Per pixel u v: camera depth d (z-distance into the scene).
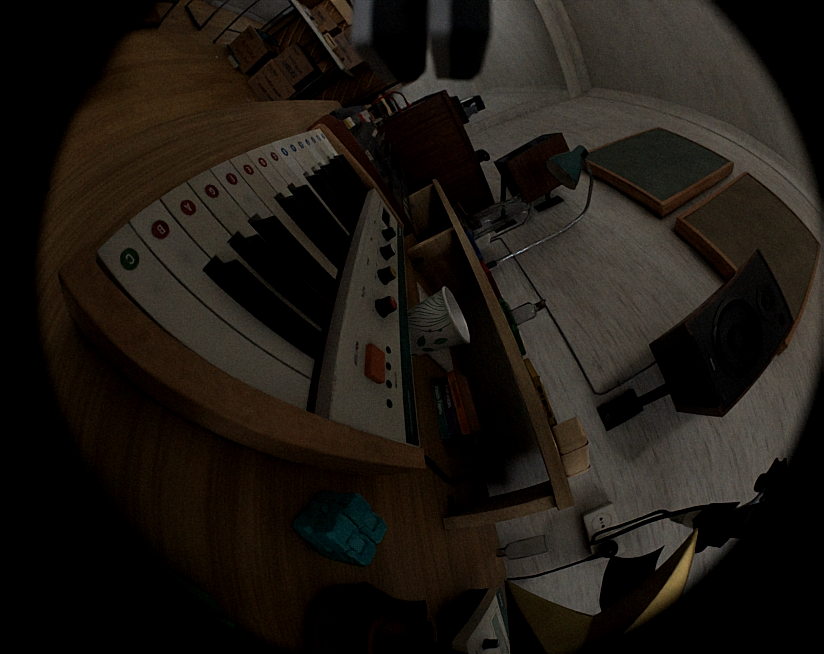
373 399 0.143
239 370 0.083
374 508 0.148
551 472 0.195
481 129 2.062
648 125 0.950
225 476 0.070
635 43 0.753
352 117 0.405
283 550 0.063
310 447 0.081
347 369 0.135
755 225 0.263
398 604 0.053
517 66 2.625
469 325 0.730
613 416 0.375
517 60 2.500
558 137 0.689
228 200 0.109
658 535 0.132
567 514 0.288
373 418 0.133
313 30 0.948
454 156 0.883
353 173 0.324
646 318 0.460
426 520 0.189
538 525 0.298
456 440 0.379
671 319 0.415
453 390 0.369
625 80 1.171
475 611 0.083
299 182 0.195
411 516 0.176
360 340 0.163
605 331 0.507
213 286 0.086
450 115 0.768
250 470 0.087
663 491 0.201
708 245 0.384
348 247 0.234
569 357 0.520
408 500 0.190
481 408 0.546
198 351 0.067
